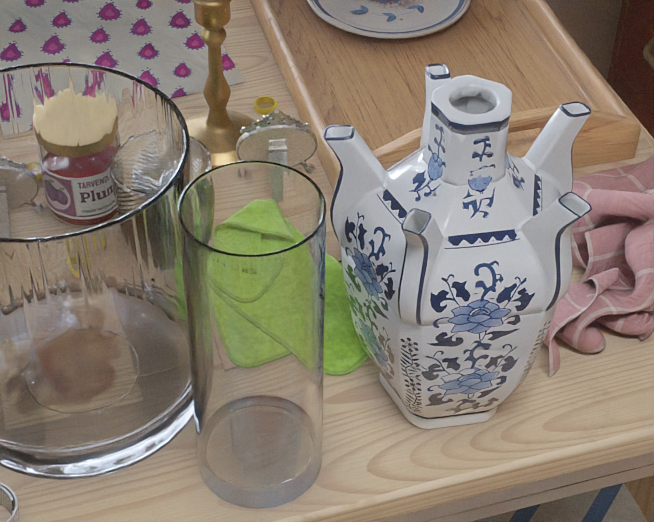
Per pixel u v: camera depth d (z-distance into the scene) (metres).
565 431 1.037
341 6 1.461
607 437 1.033
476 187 0.895
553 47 1.415
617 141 1.270
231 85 1.375
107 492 0.987
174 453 1.015
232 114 1.309
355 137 0.913
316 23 1.449
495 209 0.898
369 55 1.405
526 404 1.056
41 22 1.454
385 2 1.468
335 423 1.039
